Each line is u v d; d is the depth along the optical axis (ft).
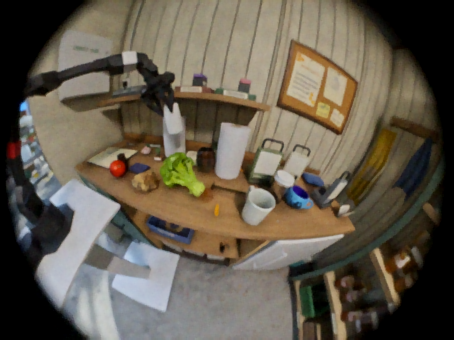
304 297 1.249
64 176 0.697
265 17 0.683
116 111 1.713
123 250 1.989
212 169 1.738
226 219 1.016
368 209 1.324
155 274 1.813
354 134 1.505
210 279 2.124
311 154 2.009
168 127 1.105
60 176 0.606
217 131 2.022
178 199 1.107
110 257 0.797
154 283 1.588
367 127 1.288
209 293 1.765
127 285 1.202
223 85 1.544
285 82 1.325
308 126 1.710
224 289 1.917
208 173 1.626
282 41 0.920
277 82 1.374
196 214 1.000
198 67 1.376
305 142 1.895
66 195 0.483
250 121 1.850
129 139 2.219
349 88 1.011
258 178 1.570
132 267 1.223
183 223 0.912
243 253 1.715
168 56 1.224
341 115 1.369
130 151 1.669
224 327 0.951
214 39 1.056
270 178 1.549
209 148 1.589
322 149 1.897
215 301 1.587
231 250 1.957
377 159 1.208
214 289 1.885
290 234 0.925
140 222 1.602
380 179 1.123
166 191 1.160
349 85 0.976
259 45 1.059
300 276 1.787
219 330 0.866
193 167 1.689
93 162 1.123
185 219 0.925
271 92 1.490
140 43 0.948
